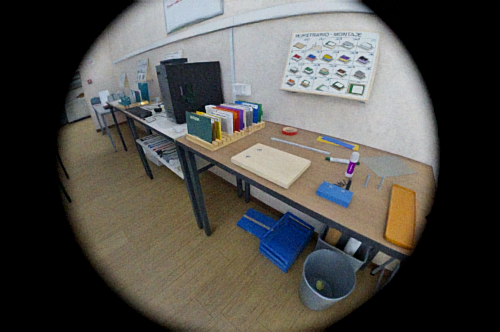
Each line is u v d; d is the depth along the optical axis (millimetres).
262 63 1048
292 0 769
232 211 1622
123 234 1374
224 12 1063
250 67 1120
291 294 984
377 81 690
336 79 729
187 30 1328
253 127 993
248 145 857
